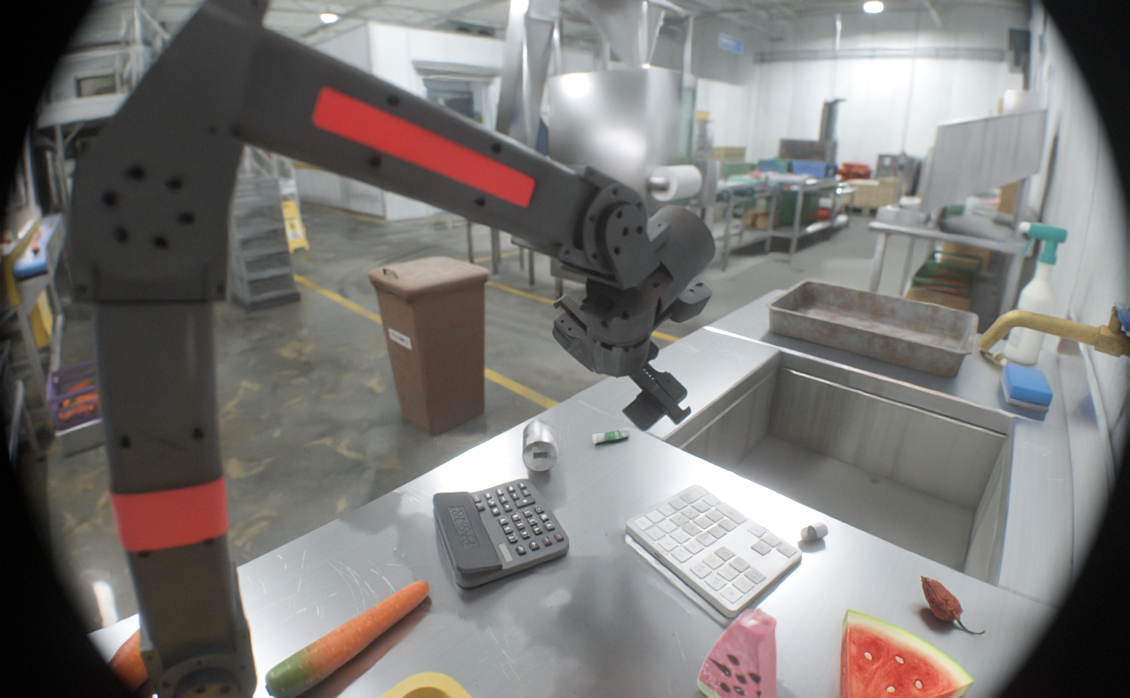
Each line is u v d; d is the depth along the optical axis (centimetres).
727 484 60.1
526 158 27.9
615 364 43.2
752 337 104.9
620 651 39.7
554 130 365.9
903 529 77.3
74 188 14.8
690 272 39.3
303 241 605.3
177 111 16.3
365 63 743.7
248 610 41.9
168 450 20.3
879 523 79.1
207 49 16.3
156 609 21.4
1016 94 398.9
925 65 1263.4
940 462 82.7
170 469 20.6
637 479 61.2
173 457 20.5
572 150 359.0
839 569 46.9
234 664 24.3
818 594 44.3
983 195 441.0
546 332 345.4
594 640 40.7
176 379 20.0
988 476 77.3
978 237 215.9
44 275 196.0
